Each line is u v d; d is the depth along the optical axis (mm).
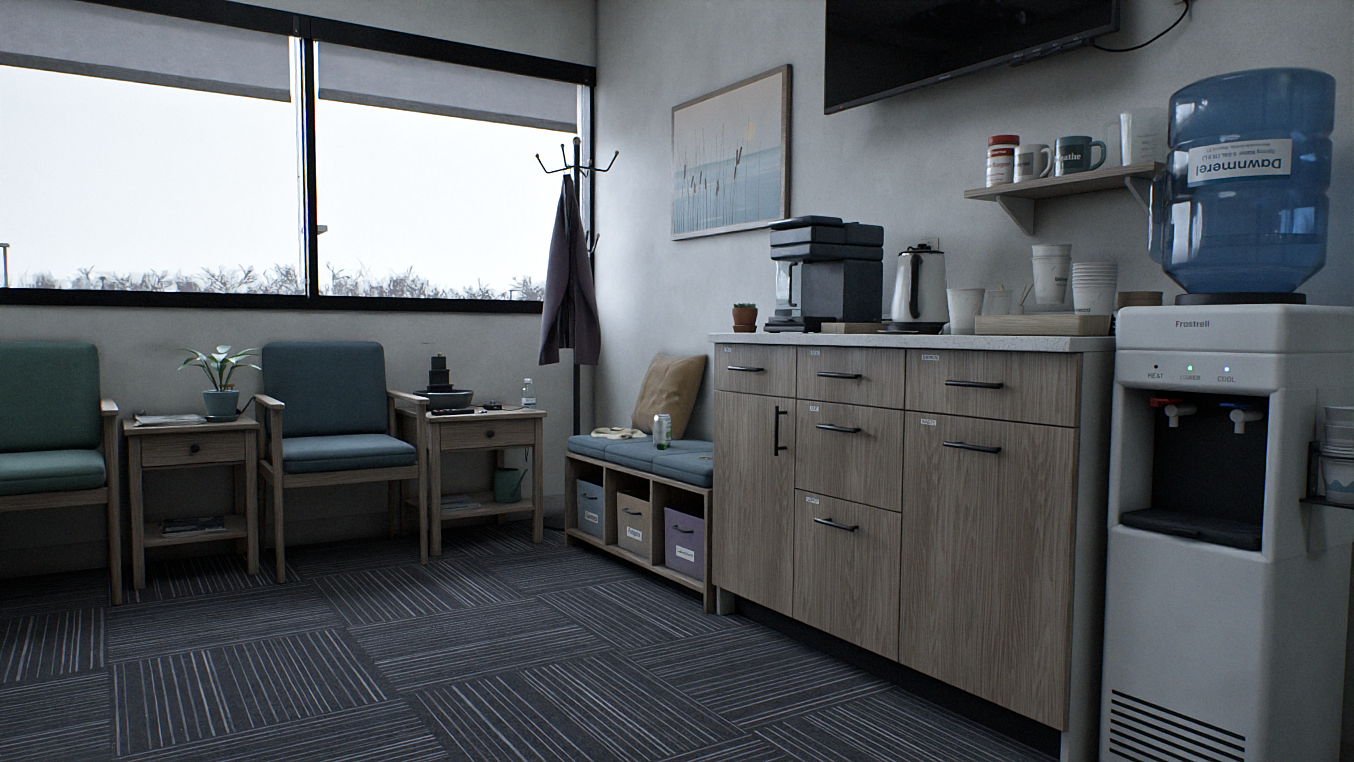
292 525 3758
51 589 3118
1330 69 1778
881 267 2660
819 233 2524
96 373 3280
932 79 2453
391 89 3907
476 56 4034
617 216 4226
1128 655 1776
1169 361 1690
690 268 3719
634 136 4070
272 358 3582
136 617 2825
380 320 3902
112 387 3390
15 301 3207
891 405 2201
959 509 2035
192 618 2820
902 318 2373
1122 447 1786
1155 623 1729
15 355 3140
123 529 3438
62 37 3276
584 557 3605
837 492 2373
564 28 4253
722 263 3528
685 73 3705
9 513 3245
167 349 3479
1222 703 1629
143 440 3108
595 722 2095
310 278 3751
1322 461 1573
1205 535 1649
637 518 3327
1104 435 1843
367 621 2802
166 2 3388
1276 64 1859
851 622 2344
